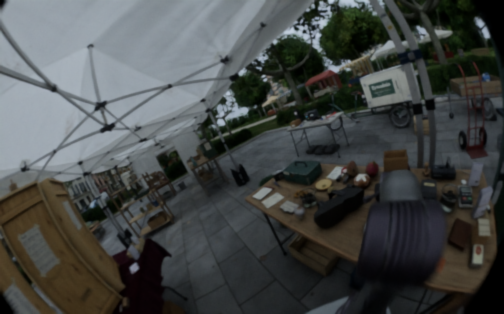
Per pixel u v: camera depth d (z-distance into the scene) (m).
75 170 1.597
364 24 8.716
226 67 1.671
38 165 0.702
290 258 1.071
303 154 3.251
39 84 0.194
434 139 0.305
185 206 3.393
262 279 0.971
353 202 0.493
